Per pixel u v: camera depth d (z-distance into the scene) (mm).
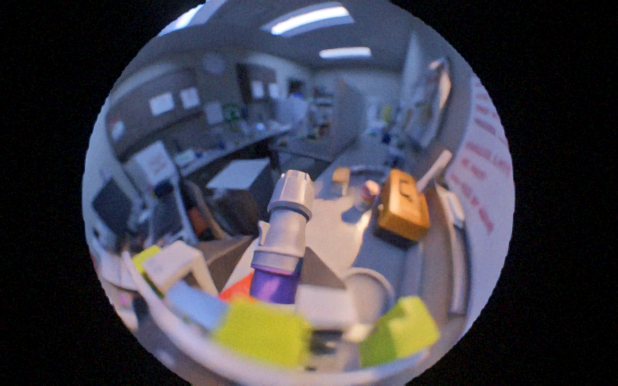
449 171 236
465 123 122
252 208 921
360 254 400
